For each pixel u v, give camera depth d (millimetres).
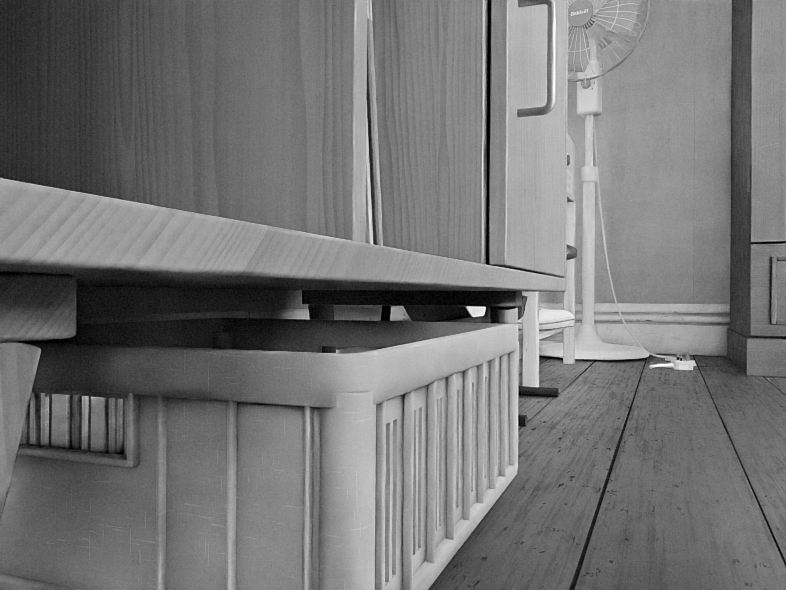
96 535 393
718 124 2298
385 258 335
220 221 211
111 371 381
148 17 398
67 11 420
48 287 208
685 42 2337
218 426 365
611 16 2157
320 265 272
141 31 399
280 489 352
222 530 364
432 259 402
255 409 357
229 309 931
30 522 410
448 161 603
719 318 2274
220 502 364
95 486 393
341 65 352
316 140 357
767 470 781
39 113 428
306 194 359
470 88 596
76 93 417
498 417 653
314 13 358
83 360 388
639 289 2386
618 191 2413
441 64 606
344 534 332
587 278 2228
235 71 376
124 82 404
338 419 334
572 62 2237
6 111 438
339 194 352
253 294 985
